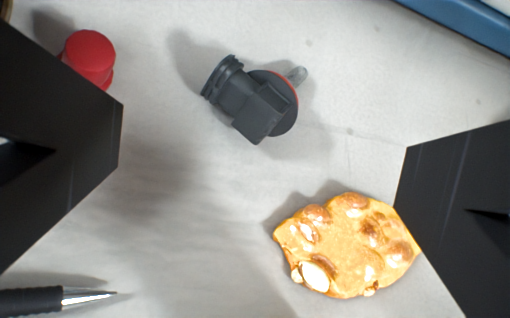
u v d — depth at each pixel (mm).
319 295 206
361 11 269
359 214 218
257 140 194
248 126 192
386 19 278
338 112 240
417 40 287
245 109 188
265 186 207
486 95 307
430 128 272
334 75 246
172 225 182
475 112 296
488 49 322
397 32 280
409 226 65
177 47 204
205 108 203
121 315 165
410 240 230
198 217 188
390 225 223
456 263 53
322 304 206
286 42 236
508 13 275
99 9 192
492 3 268
